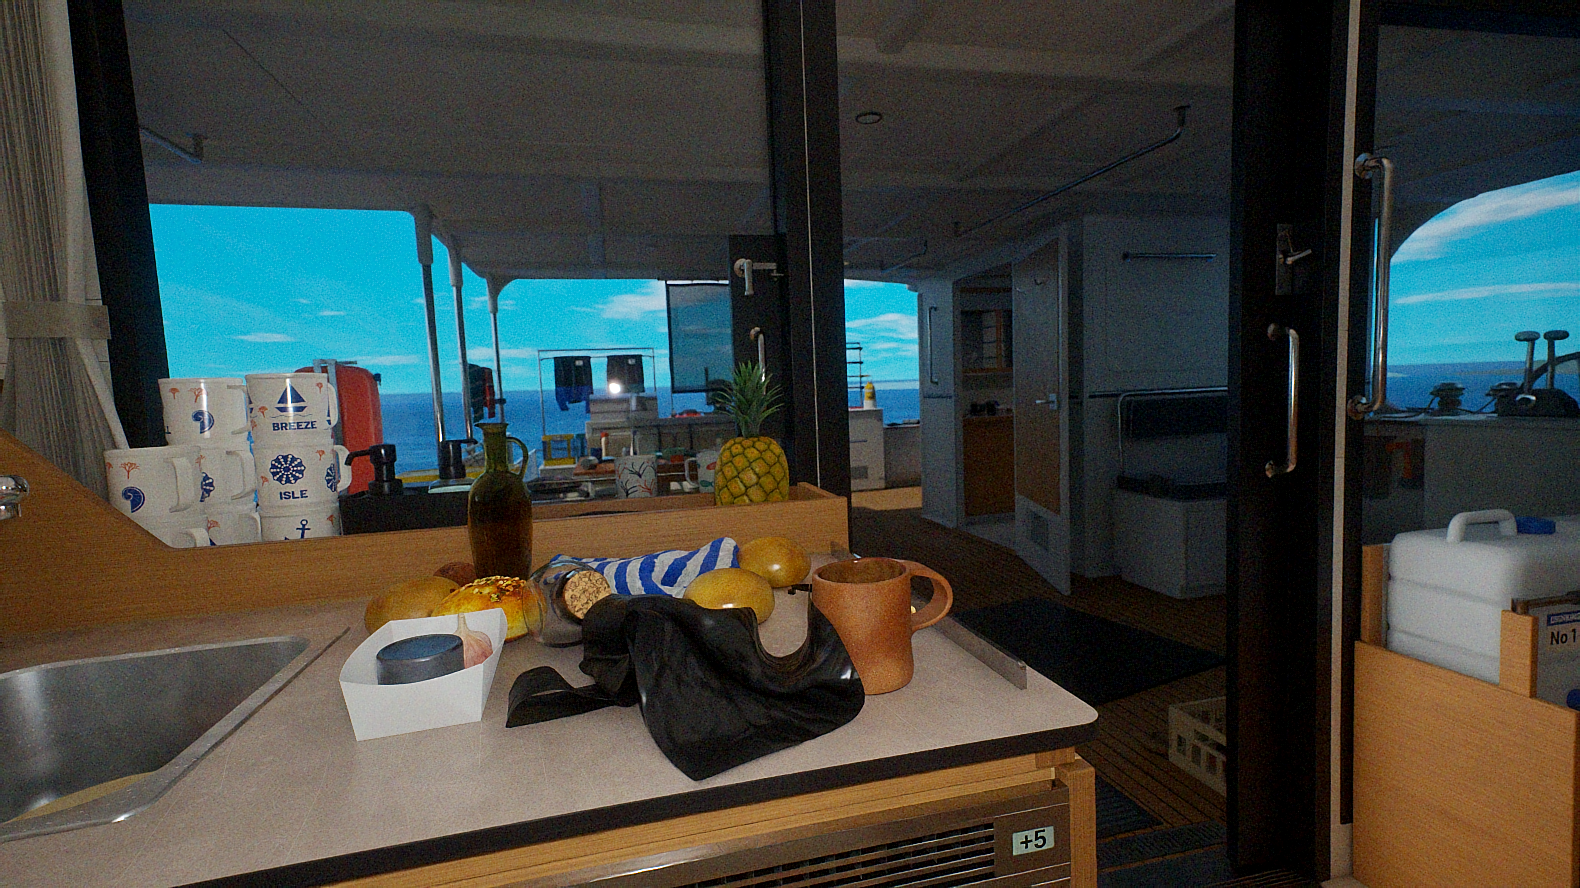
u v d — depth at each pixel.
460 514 0.981
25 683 0.700
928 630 0.696
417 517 0.969
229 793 0.457
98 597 0.832
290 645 0.755
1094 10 1.807
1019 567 4.375
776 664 0.613
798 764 0.458
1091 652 2.930
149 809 0.444
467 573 0.856
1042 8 1.784
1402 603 1.526
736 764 0.454
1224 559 3.623
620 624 0.623
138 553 0.838
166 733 0.734
